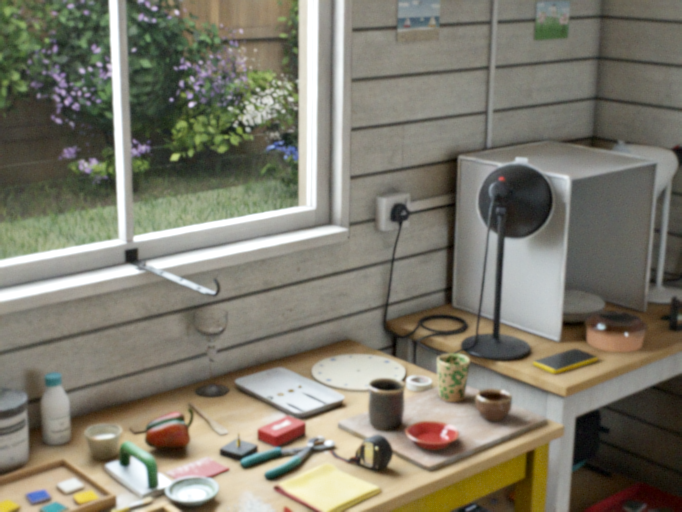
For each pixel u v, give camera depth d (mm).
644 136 3259
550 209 2731
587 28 3270
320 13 2650
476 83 3005
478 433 2307
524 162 2773
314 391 2531
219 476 2133
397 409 2300
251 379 2582
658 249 3168
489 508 3220
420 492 2108
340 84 2697
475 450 2245
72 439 2281
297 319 2757
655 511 3193
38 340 2296
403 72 2818
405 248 2958
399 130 2852
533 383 2604
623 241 3064
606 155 3003
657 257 3295
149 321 2467
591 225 3136
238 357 2658
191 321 2544
